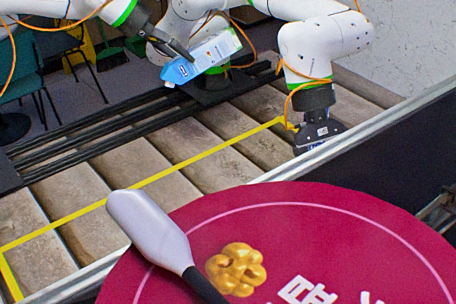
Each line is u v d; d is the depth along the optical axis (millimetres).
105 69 3891
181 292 153
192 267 148
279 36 1121
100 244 1383
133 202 168
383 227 170
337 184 556
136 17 1365
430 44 1709
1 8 1316
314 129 1171
